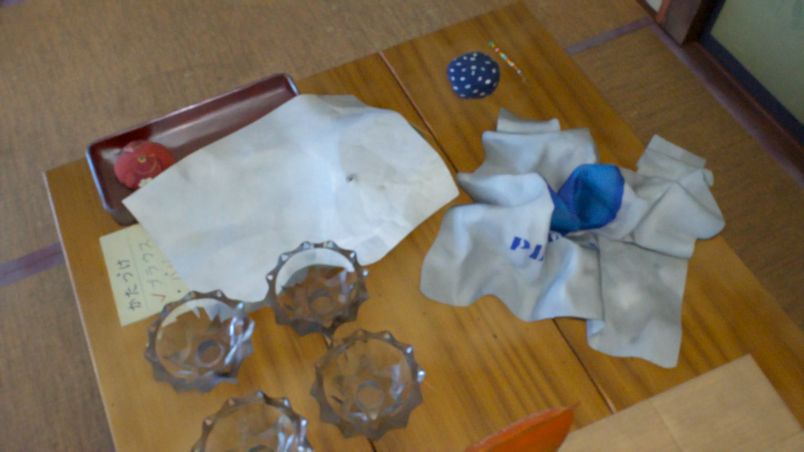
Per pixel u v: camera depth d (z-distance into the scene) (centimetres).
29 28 185.1
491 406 60.4
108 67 177.3
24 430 129.6
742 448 57.8
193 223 69.6
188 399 61.0
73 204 71.9
